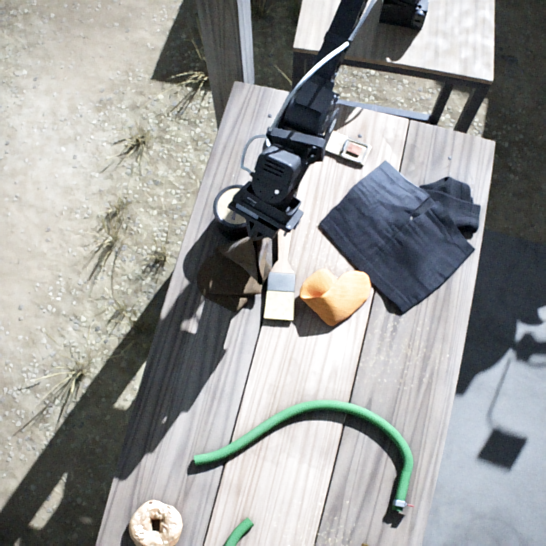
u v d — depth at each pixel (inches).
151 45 90.88
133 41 91.13
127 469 45.00
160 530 43.05
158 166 85.33
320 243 49.74
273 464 45.14
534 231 82.73
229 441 45.65
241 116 52.84
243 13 48.19
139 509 43.39
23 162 85.70
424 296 48.38
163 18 92.27
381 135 52.35
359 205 50.37
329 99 37.26
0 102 88.51
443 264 49.06
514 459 74.43
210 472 44.98
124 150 86.05
